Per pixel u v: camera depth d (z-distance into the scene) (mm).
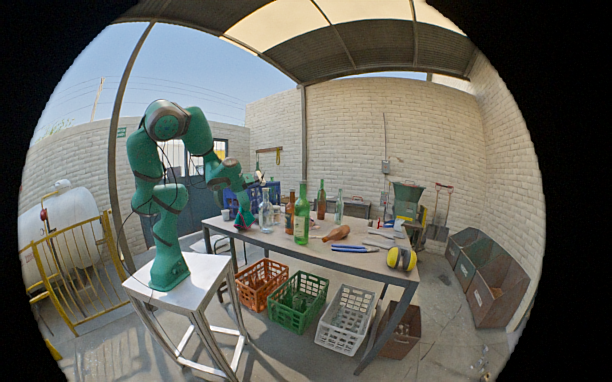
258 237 878
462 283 1112
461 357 369
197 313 441
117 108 583
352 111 2401
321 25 969
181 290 515
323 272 1972
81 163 982
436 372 419
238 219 924
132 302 491
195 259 750
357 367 708
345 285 1297
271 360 878
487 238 1006
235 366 709
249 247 2694
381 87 1890
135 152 305
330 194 3149
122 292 1235
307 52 1672
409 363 626
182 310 444
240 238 940
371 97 2087
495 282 596
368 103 2170
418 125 1771
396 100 1837
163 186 506
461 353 403
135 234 2120
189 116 344
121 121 1397
